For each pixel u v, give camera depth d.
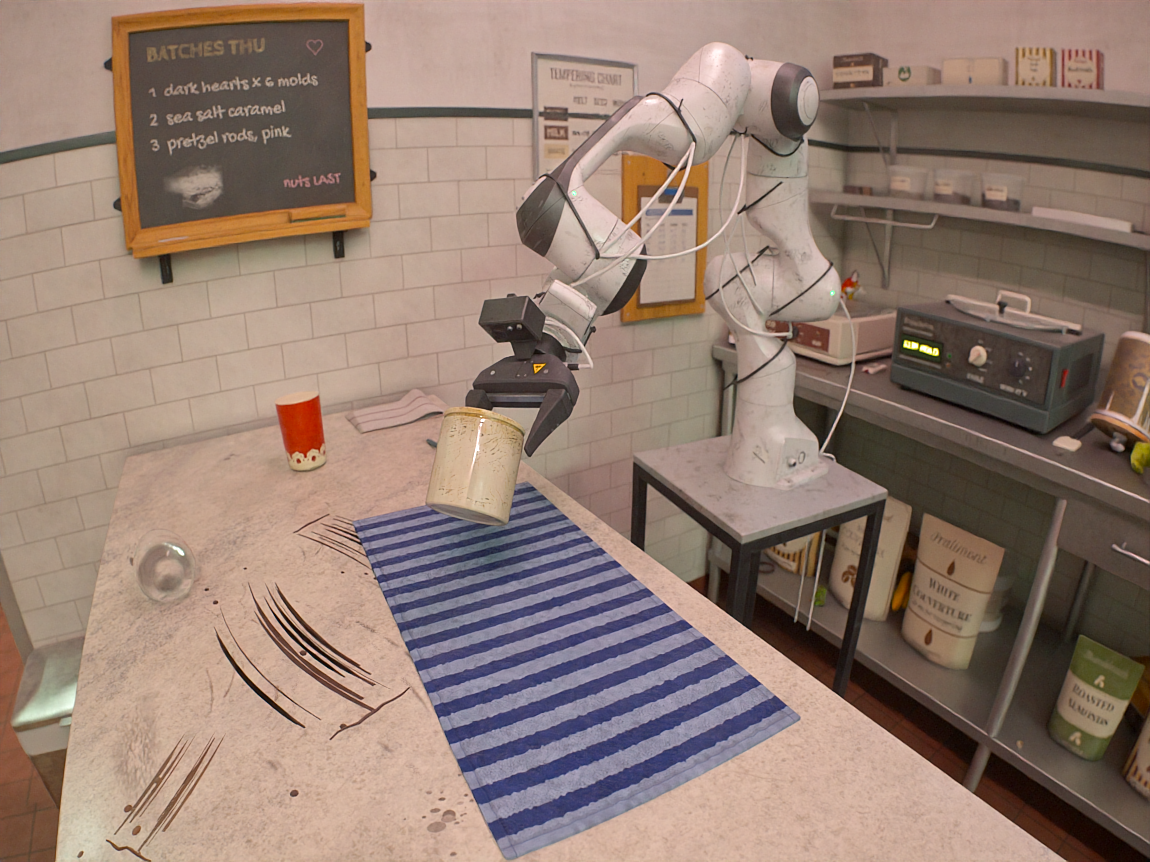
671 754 0.552
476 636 0.718
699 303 1.941
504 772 0.538
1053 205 1.519
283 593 0.800
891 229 2.051
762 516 1.079
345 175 1.342
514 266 1.622
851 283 2.142
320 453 1.167
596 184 1.666
